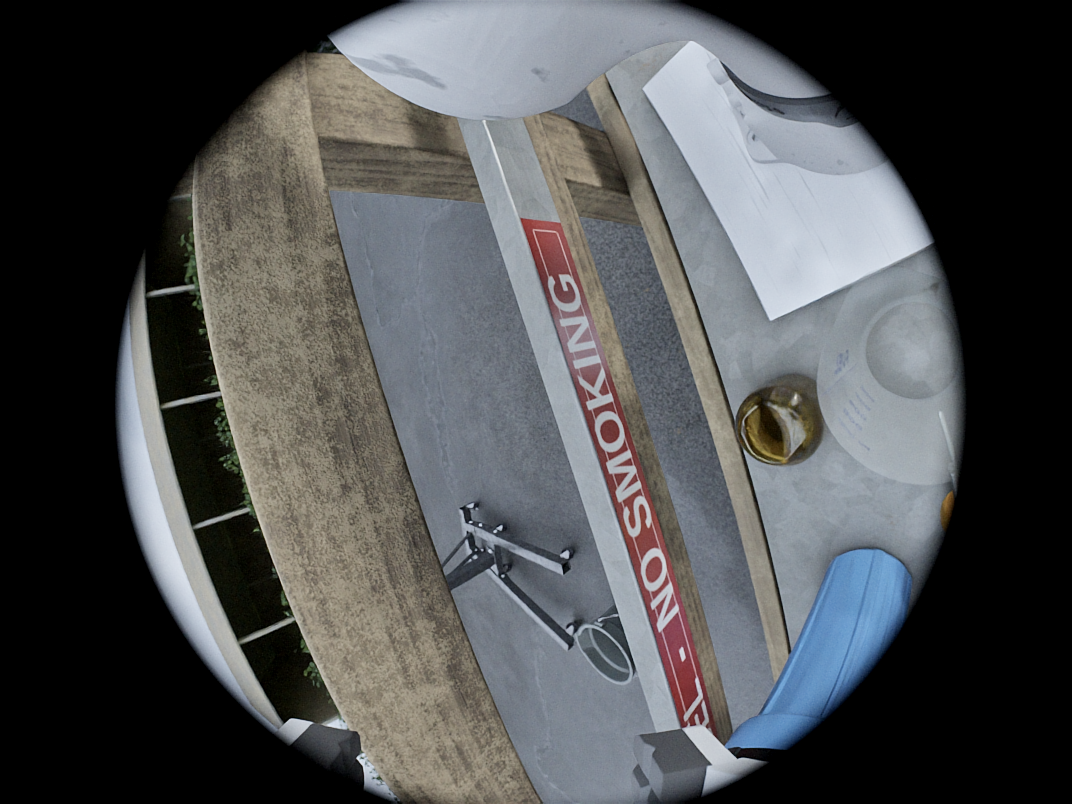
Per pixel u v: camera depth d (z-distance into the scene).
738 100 0.259
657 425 1.367
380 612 0.209
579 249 0.397
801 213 0.303
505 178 0.222
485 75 0.087
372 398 0.233
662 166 0.400
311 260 0.225
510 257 0.234
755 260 0.344
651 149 0.403
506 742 0.235
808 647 0.248
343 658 0.191
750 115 0.242
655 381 1.330
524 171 0.234
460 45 0.078
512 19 0.074
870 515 0.325
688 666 0.236
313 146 0.237
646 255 1.237
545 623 2.042
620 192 0.557
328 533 0.202
